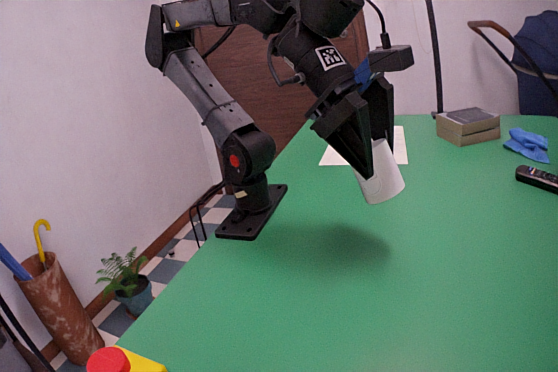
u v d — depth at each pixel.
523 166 0.469
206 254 0.514
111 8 1.557
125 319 1.412
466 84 1.482
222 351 0.327
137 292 1.385
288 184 0.692
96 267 1.503
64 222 1.347
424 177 0.583
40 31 1.181
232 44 2.008
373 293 0.356
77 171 1.423
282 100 2.032
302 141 0.938
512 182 0.469
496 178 0.501
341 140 0.381
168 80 2.038
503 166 0.532
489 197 0.455
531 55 0.905
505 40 1.248
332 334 0.317
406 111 1.719
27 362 0.886
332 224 0.517
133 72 1.750
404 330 0.290
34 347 0.837
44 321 1.042
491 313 0.257
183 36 0.595
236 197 0.586
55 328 1.052
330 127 0.365
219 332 0.356
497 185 0.479
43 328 1.176
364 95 0.400
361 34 1.640
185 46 0.598
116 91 1.640
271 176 0.749
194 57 0.580
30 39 1.140
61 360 1.174
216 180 2.505
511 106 1.379
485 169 0.544
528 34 0.900
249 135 0.544
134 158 1.775
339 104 0.342
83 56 1.424
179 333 0.364
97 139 1.534
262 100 2.088
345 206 0.559
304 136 0.978
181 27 0.517
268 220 0.573
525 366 0.174
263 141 0.541
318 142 0.902
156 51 0.579
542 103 0.936
